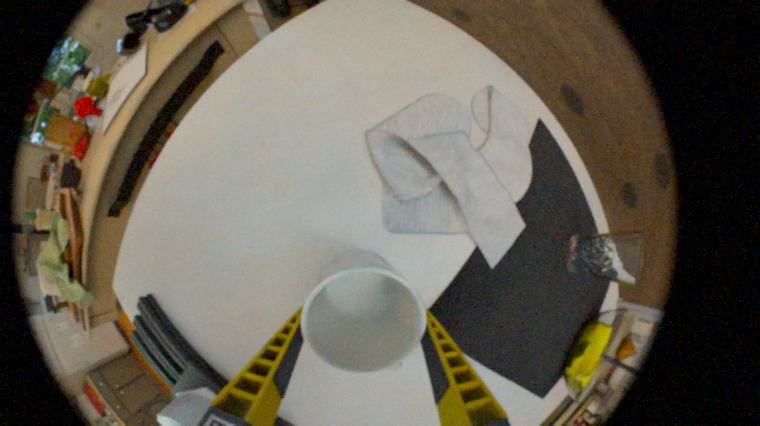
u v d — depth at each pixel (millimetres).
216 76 395
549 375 170
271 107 216
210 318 204
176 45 218
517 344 184
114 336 900
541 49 129
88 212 208
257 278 205
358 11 223
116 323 1079
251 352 200
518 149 193
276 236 207
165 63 220
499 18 142
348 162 209
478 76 210
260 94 218
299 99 215
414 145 182
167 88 290
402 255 201
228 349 201
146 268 211
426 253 201
